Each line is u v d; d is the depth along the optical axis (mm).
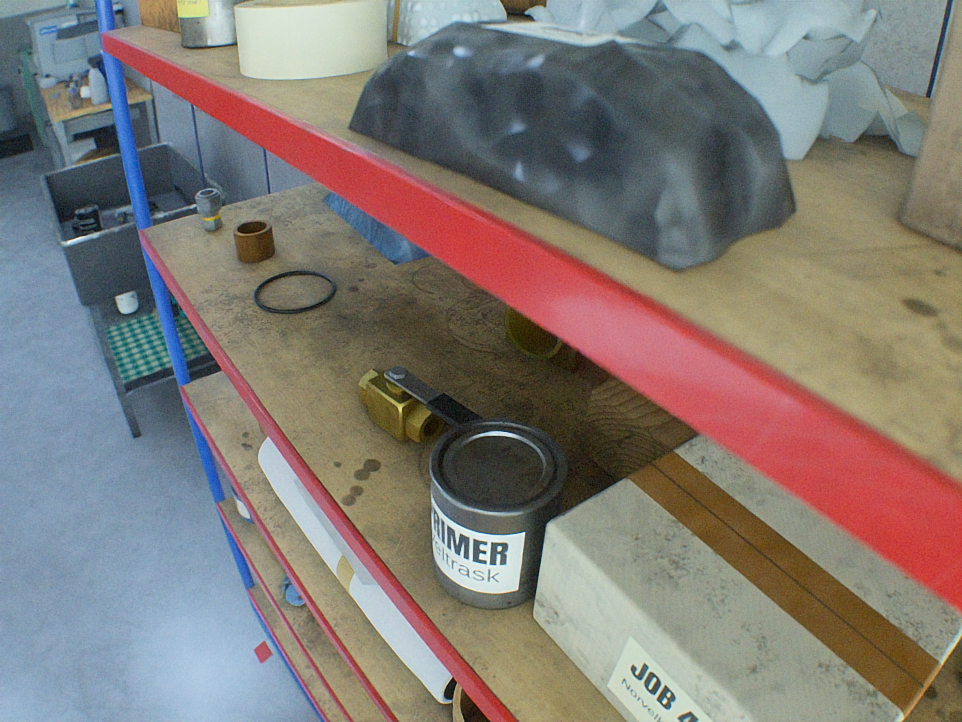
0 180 4974
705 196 186
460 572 414
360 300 761
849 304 175
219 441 991
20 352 2821
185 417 2482
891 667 276
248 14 393
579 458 551
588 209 206
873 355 154
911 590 314
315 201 1013
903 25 552
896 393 141
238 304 751
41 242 3854
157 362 2415
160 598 1792
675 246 187
